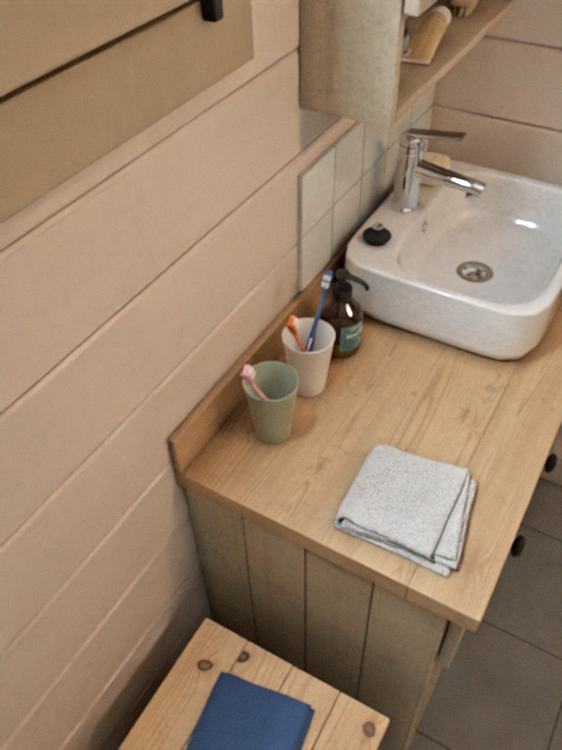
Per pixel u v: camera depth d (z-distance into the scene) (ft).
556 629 5.205
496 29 4.034
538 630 5.204
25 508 2.319
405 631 3.044
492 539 2.857
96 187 2.091
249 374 2.760
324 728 3.161
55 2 1.575
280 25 2.630
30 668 2.693
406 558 2.806
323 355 3.219
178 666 3.377
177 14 2.027
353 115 2.869
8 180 1.709
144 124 2.069
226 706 3.190
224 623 4.197
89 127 1.881
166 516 3.255
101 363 2.399
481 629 5.221
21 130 1.690
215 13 2.097
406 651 3.164
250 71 2.564
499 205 4.294
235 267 2.988
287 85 2.835
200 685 3.311
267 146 2.869
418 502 2.914
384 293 3.617
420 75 3.070
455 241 4.233
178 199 2.458
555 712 4.793
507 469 3.104
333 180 3.495
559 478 6.074
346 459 3.168
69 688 3.021
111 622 3.148
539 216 4.202
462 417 3.327
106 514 2.783
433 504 2.900
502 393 3.430
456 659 5.068
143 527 3.094
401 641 3.126
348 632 3.358
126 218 2.247
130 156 2.156
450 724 4.756
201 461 3.182
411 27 3.487
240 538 3.315
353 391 3.467
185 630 3.979
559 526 5.827
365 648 3.375
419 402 3.403
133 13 1.794
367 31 2.614
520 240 4.214
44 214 1.932
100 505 2.719
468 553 2.815
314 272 3.707
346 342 3.543
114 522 2.861
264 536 3.168
